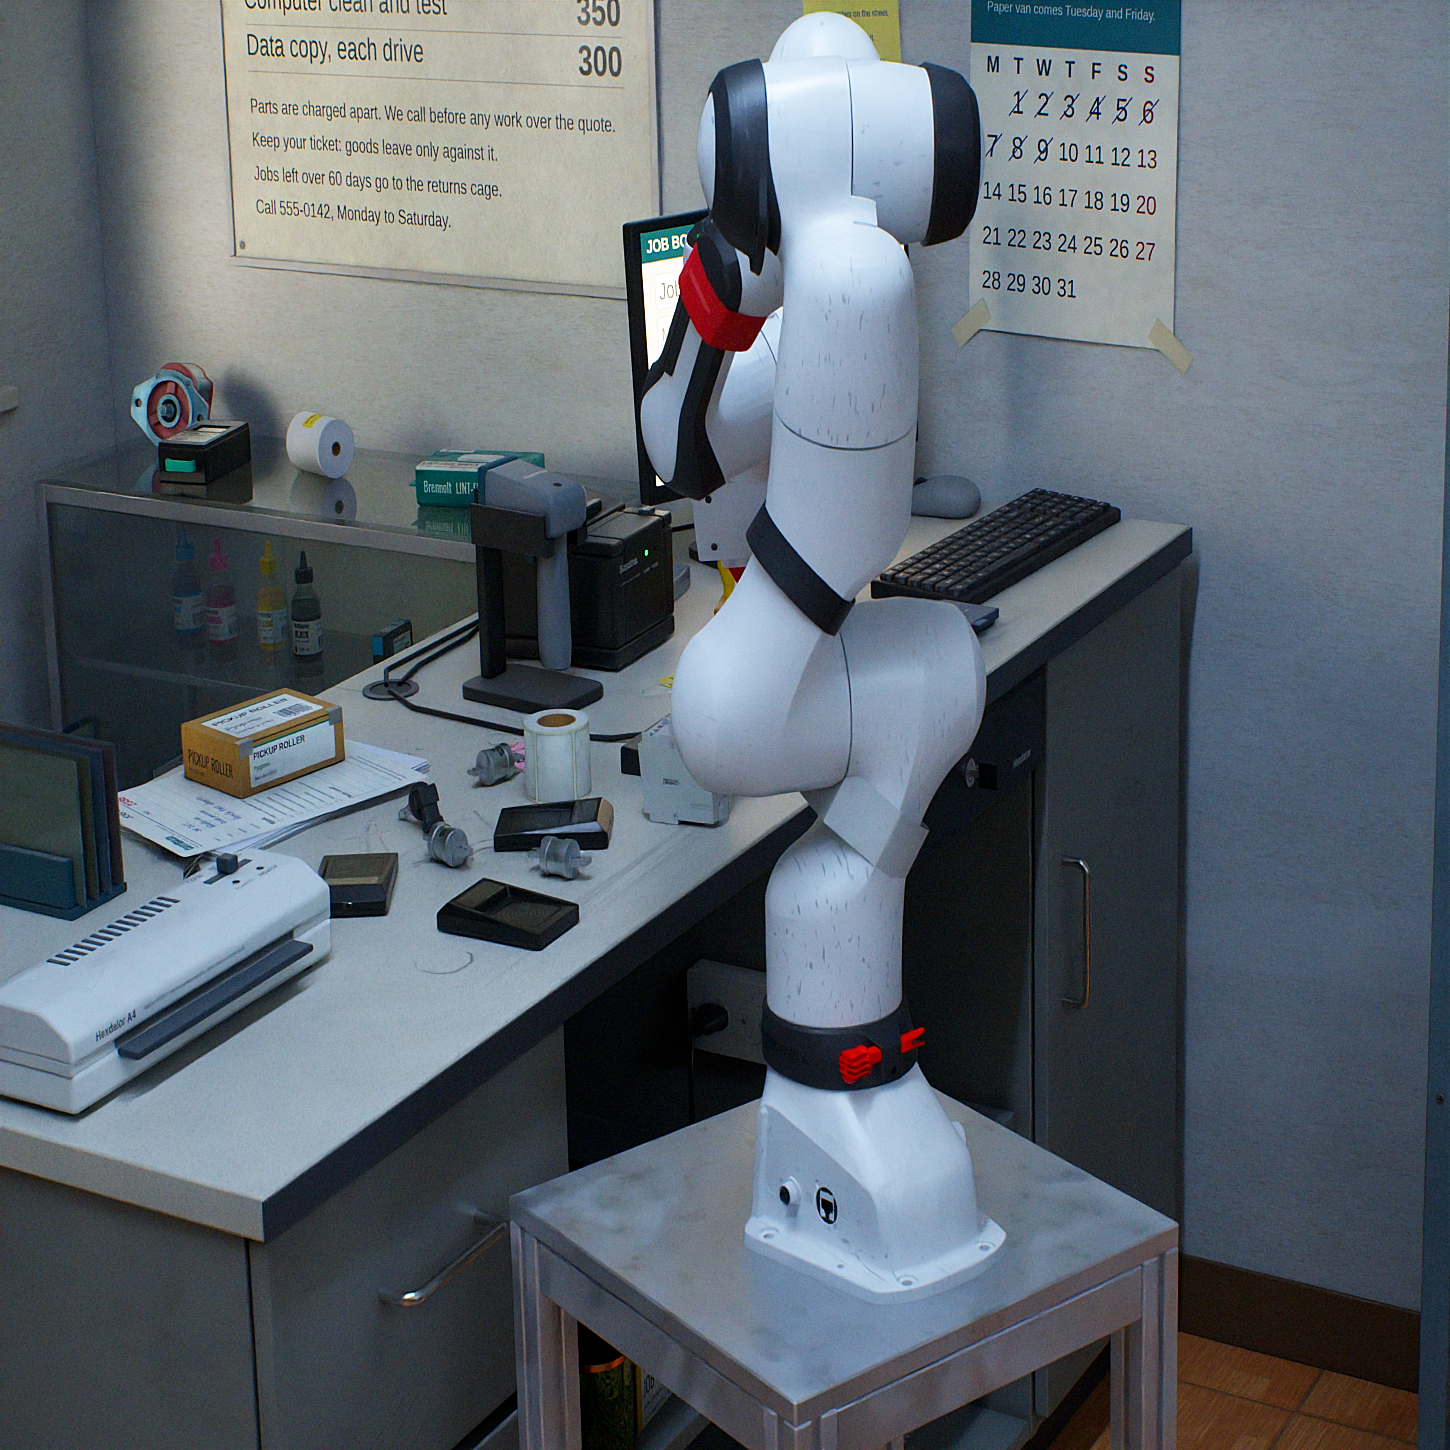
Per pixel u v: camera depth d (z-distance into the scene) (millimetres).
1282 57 3790
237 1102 2480
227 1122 2447
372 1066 2532
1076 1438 3987
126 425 4915
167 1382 2434
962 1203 2363
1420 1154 3989
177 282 4799
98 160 4833
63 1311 2481
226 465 4534
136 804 3096
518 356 4485
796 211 2219
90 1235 2446
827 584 2260
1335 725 3931
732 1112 2626
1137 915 3910
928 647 2335
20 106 4677
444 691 3430
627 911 2817
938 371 4128
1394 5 3704
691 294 2481
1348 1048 4012
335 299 4642
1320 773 3955
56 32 4732
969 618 3542
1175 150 3882
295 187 4631
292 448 4501
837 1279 2340
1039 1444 3939
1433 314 3755
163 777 3205
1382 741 3902
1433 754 3869
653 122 4273
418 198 4515
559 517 3299
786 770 2316
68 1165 2429
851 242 2196
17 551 4757
